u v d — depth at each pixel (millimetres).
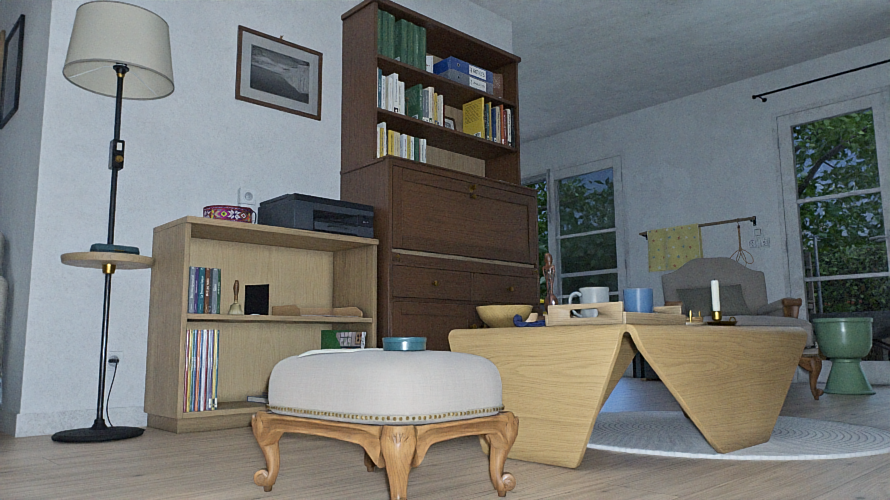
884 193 4751
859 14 4480
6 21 3338
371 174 3206
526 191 3791
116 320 2614
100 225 2611
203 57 2981
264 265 3051
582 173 6703
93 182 2610
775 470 1629
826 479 1519
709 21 4561
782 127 5309
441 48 3859
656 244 5913
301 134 3290
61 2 2601
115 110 2483
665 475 1579
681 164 5920
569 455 1663
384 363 1226
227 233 2736
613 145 6461
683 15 4475
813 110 5150
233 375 2893
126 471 1684
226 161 3002
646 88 5756
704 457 1809
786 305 3883
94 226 2595
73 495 1417
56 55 2568
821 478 1530
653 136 6150
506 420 1360
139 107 2763
